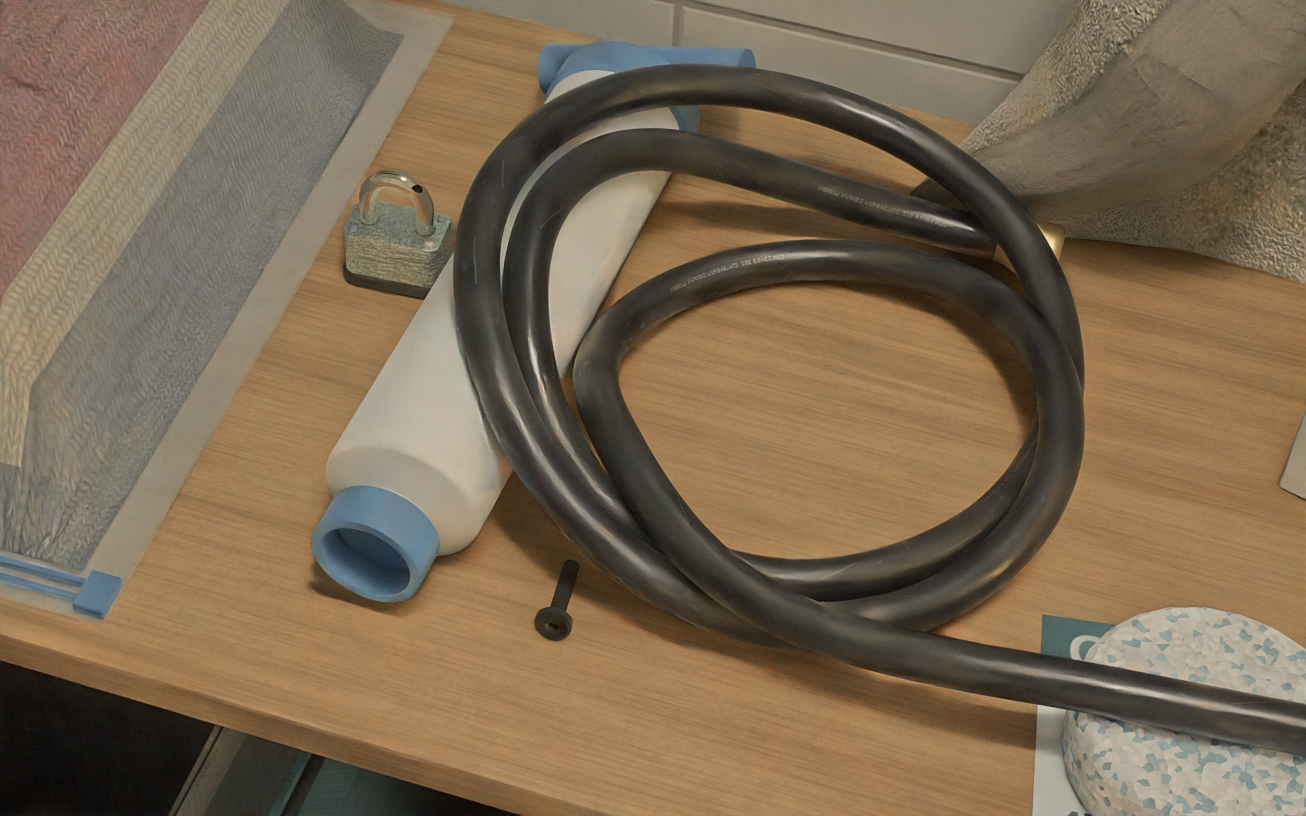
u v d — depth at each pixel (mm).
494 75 1042
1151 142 881
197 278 926
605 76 926
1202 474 893
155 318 899
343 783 1160
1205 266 972
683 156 924
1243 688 787
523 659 823
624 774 792
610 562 811
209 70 931
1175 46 850
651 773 792
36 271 835
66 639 823
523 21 1068
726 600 799
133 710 1516
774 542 863
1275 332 946
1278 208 960
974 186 940
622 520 828
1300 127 953
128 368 884
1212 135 862
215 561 849
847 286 957
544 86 1010
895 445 898
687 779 791
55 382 841
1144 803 757
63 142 857
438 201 984
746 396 913
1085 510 879
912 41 1024
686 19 1055
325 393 907
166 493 870
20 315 826
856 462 891
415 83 1036
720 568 799
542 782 789
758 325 940
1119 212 967
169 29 914
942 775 796
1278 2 815
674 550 806
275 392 907
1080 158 916
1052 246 946
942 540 844
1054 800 790
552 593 844
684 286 929
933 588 826
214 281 938
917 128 950
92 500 860
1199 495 885
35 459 839
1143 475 891
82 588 831
